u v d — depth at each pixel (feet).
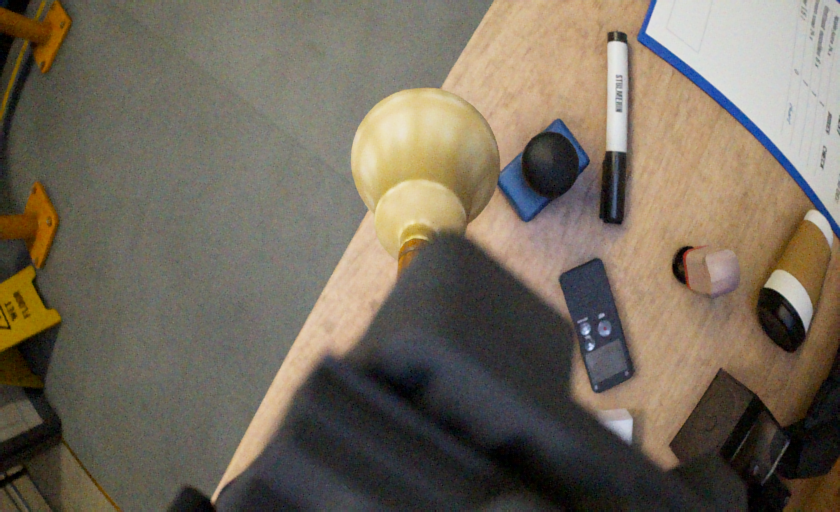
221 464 4.740
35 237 4.842
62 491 5.312
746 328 1.180
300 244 4.434
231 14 4.382
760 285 1.165
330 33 4.259
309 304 4.462
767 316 1.083
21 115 4.952
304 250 4.432
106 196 4.734
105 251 4.782
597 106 1.207
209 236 4.564
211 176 4.519
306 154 4.368
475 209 0.894
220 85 4.445
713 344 1.200
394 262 1.311
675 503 0.169
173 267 4.650
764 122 1.113
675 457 1.236
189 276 4.628
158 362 4.764
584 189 1.228
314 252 4.420
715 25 1.116
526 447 0.168
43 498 5.464
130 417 4.894
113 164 4.694
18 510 5.708
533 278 1.263
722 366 1.199
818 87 1.053
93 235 4.798
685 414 1.224
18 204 5.030
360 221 4.340
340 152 4.322
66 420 5.118
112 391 4.910
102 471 5.070
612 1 1.176
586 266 1.200
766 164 1.137
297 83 4.334
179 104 4.524
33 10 4.855
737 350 1.189
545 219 1.248
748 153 1.146
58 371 5.066
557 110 1.223
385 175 0.775
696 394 1.216
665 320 1.218
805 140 1.085
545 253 1.254
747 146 1.145
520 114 1.238
